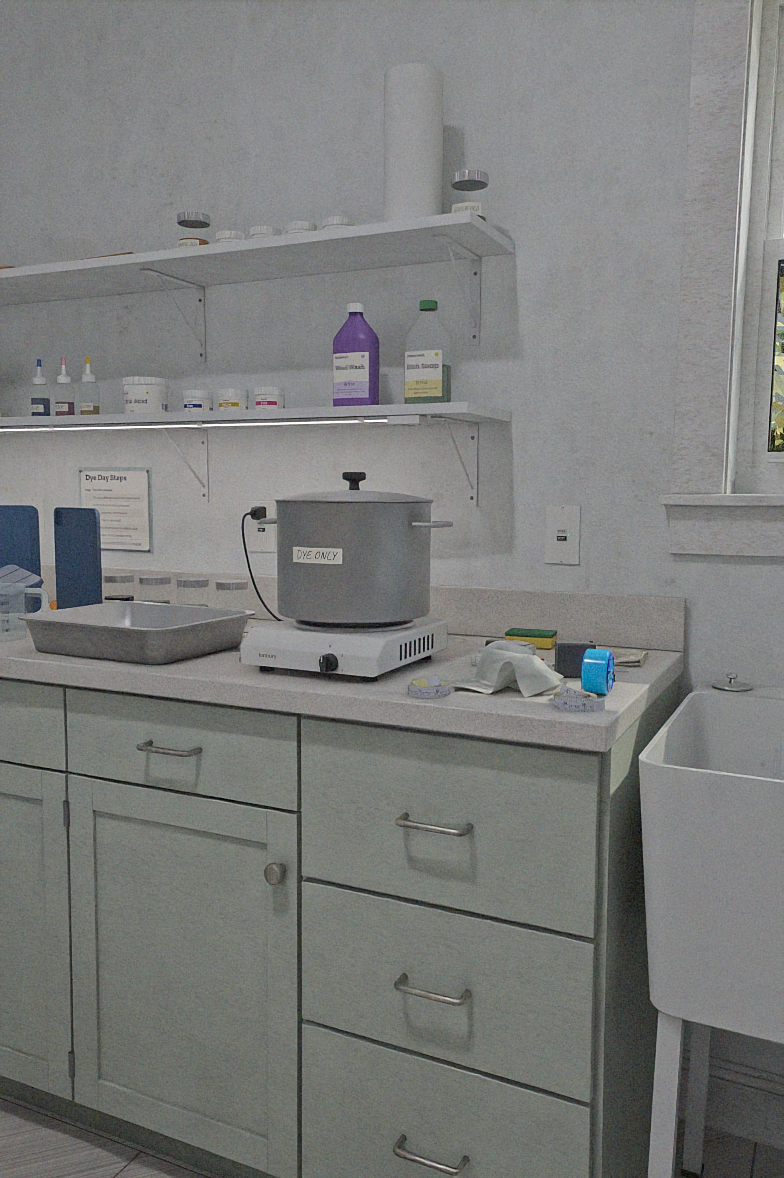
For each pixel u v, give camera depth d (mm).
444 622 1649
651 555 1774
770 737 1589
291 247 1795
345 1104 1462
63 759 1653
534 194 1806
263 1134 1545
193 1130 1599
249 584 2140
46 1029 1740
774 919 1164
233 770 1496
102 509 2337
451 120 1863
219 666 1571
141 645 1568
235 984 1542
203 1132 1590
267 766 1467
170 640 1575
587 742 1213
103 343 2292
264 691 1423
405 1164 1425
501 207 1836
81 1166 1708
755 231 1764
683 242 1681
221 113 2087
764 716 1592
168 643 1573
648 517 1770
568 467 1827
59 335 2349
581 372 1799
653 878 1227
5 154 2366
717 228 1655
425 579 1551
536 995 1307
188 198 2146
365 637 1452
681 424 1711
